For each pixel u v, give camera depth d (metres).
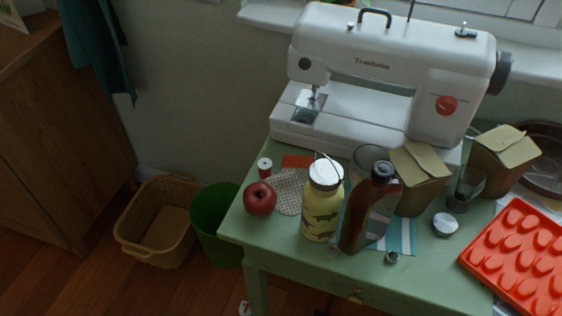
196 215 1.414
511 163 0.709
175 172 1.570
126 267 1.496
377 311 1.393
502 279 0.671
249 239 0.737
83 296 1.424
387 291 0.683
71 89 1.201
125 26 1.124
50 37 1.068
